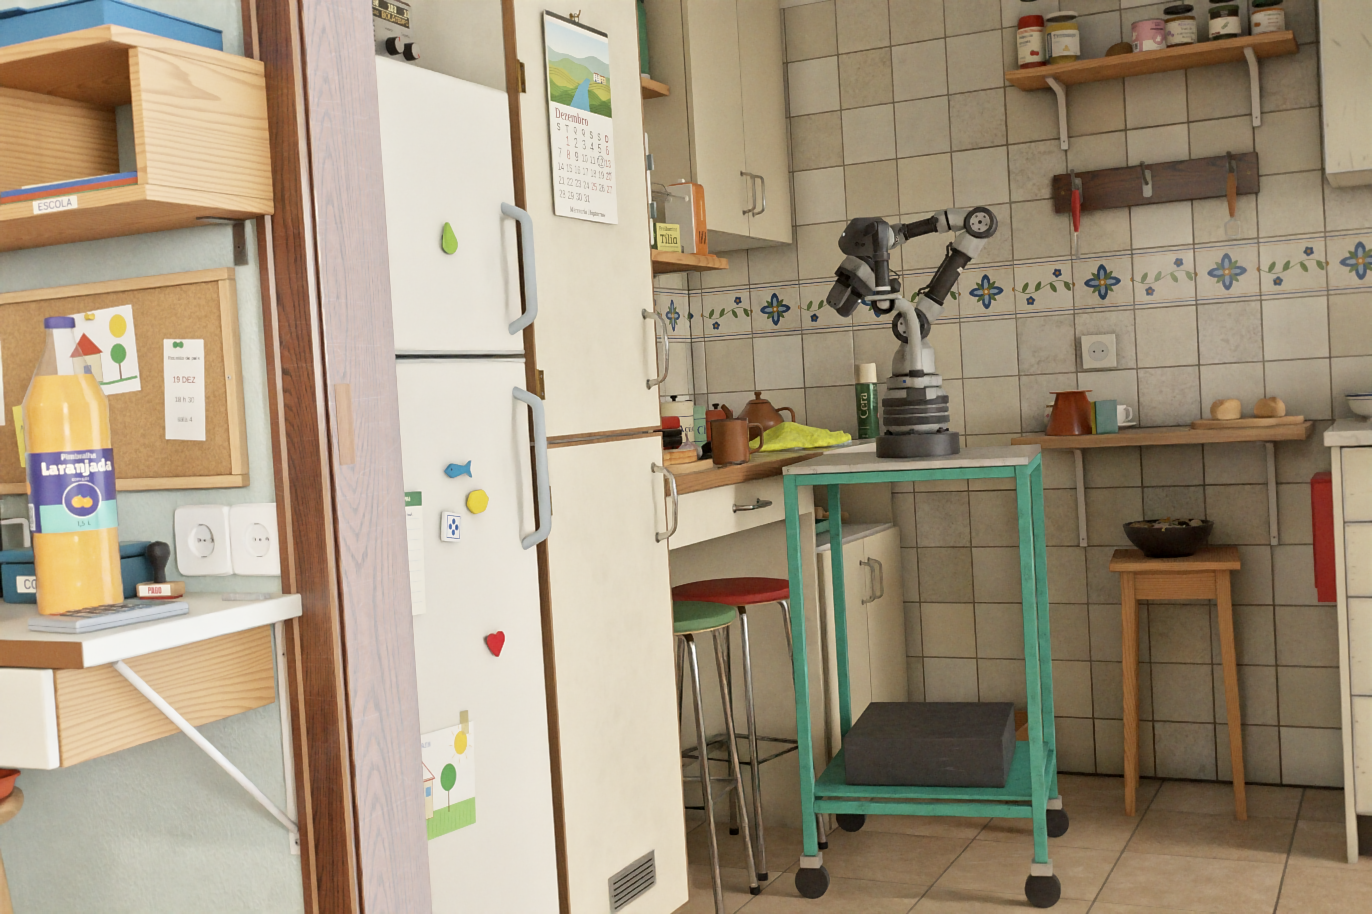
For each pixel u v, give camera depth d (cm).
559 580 244.3
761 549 360.8
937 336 404.2
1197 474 377.5
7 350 185.9
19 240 176.0
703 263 349.0
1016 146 391.9
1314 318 363.5
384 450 174.4
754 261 425.8
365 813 169.1
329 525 166.1
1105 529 388.2
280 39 164.4
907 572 412.0
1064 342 389.7
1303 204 363.0
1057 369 390.9
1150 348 380.5
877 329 411.3
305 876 169.7
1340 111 327.8
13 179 163.7
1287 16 361.9
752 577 350.4
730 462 309.6
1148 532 354.7
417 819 177.7
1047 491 394.0
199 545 175.1
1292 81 362.3
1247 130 367.4
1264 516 371.2
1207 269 373.4
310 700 168.4
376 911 170.2
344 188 169.5
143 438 177.1
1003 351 396.7
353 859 167.7
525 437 237.1
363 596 170.1
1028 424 395.1
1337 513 310.5
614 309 264.3
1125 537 386.1
